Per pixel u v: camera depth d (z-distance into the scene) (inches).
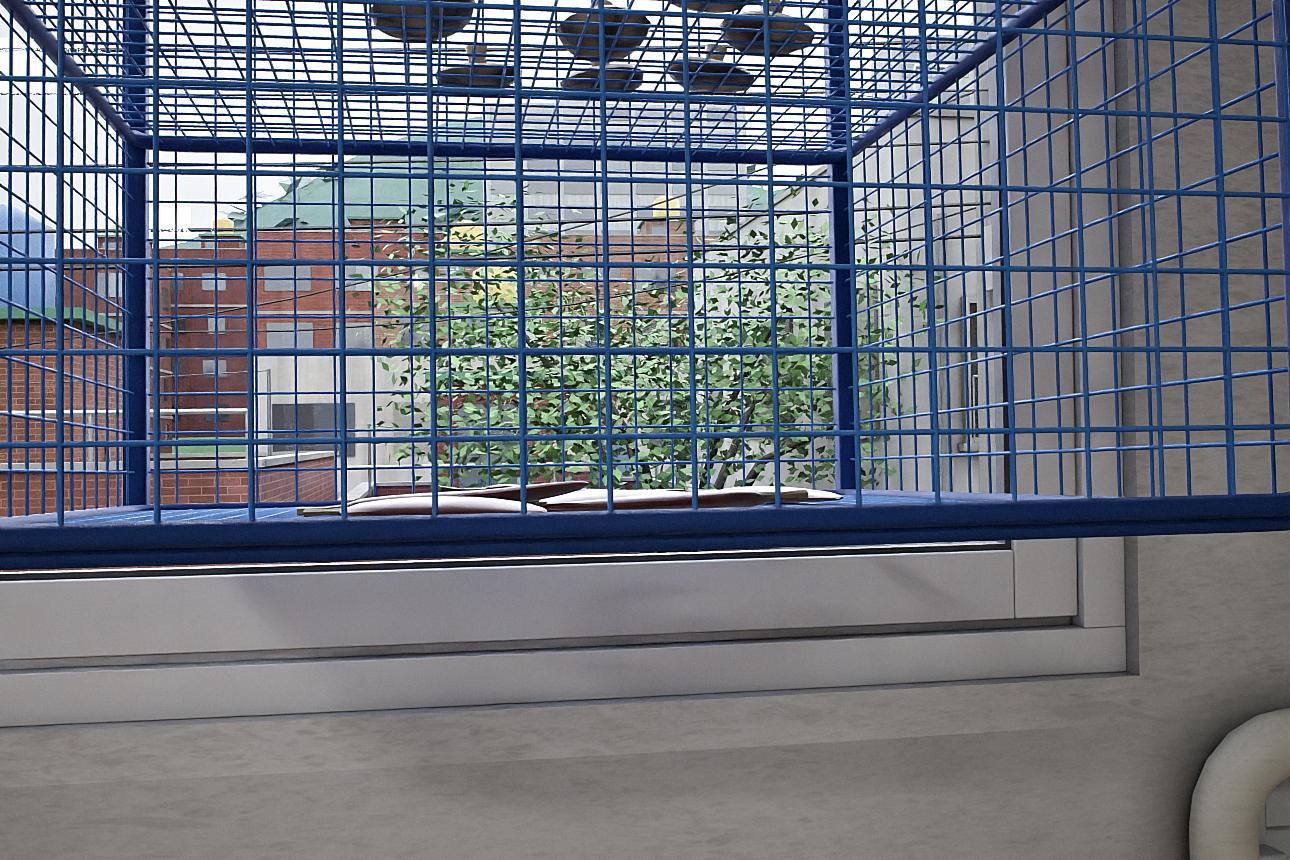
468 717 28.87
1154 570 31.86
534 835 29.10
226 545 10.78
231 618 28.81
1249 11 32.53
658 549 11.63
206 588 28.73
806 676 30.87
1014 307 32.18
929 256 11.99
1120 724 31.65
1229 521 12.57
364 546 11.12
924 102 12.04
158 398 10.74
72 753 27.39
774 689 30.73
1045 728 31.30
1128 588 32.23
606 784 29.40
